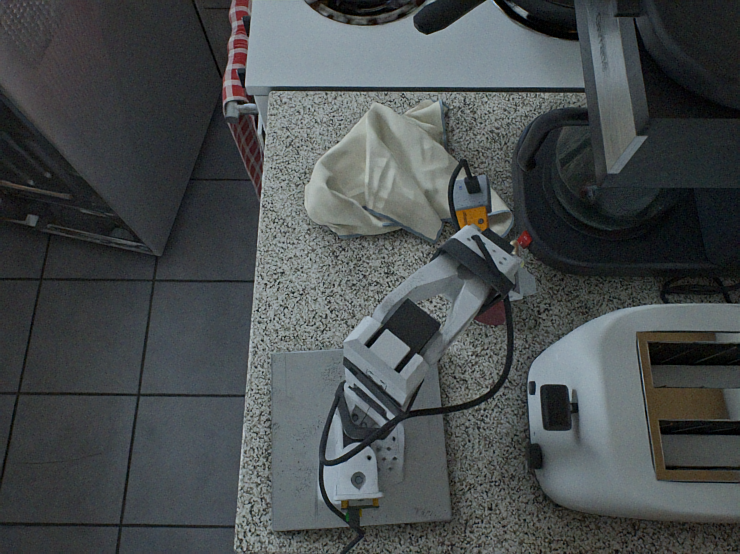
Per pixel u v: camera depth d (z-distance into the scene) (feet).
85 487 4.845
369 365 1.256
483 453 2.028
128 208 4.578
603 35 1.502
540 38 2.584
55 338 5.248
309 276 2.240
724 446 1.646
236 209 5.638
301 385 2.059
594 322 1.591
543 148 2.252
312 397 2.046
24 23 3.111
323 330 2.172
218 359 5.175
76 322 5.293
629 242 2.126
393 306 1.306
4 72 3.044
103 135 4.040
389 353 1.233
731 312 1.539
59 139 3.588
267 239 2.290
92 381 5.122
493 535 1.945
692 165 1.430
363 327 1.257
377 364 1.236
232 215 5.619
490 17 2.623
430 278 1.421
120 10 3.935
